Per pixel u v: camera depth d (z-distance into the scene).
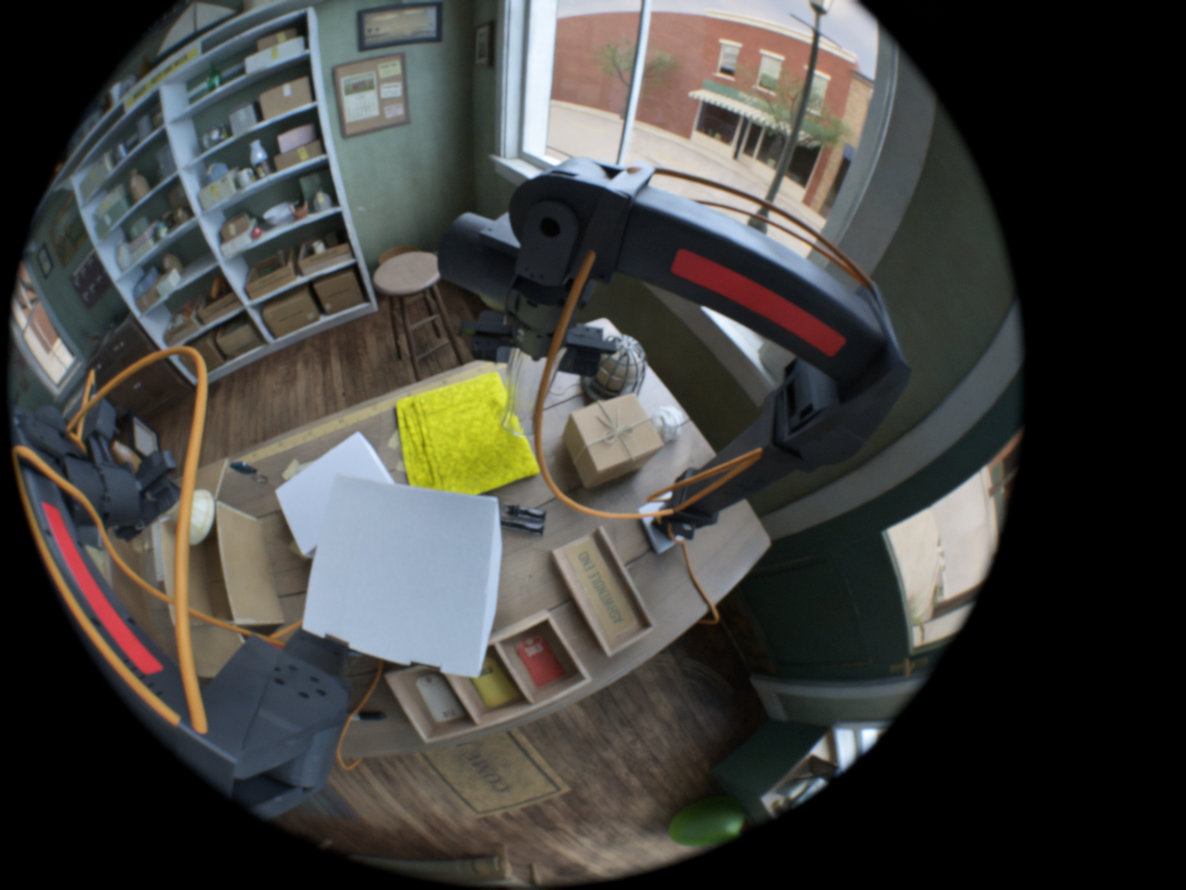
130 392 1.102
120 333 0.835
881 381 0.094
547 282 0.191
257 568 0.337
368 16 0.707
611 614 0.376
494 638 0.324
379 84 1.117
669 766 0.486
